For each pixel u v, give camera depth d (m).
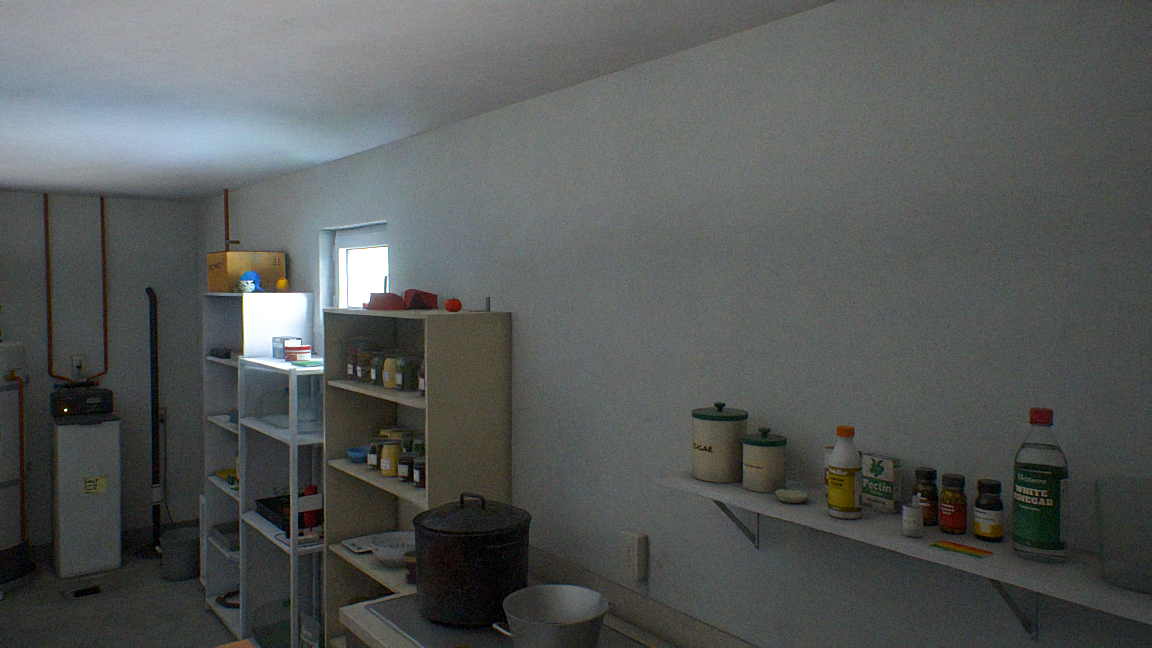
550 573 2.667
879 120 1.721
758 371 1.988
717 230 2.082
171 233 6.140
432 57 2.228
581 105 2.508
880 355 1.731
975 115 1.565
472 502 2.487
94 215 5.853
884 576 1.738
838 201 1.802
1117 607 1.203
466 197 3.067
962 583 1.607
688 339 2.171
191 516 6.283
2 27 2.012
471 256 3.049
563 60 2.256
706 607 2.145
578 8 1.834
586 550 2.541
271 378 4.225
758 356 1.987
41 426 5.713
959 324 1.597
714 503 2.113
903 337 1.689
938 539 1.483
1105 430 1.407
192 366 6.251
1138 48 1.360
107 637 4.488
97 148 3.767
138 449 6.059
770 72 1.940
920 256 1.656
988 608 1.570
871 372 1.748
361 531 3.490
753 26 1.966
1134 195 1.367
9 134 3.439
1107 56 1.394
